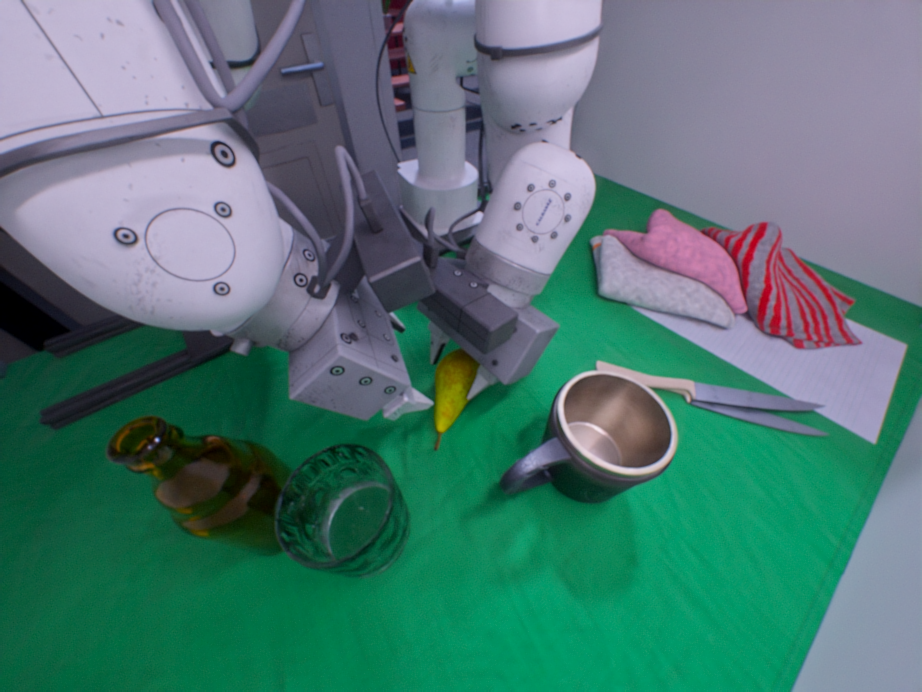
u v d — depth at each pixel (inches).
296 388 7.41
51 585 10.76
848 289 19.95
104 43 3.34
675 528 11.71
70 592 10.64
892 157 17.28
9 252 30.20
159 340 17.65
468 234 22.29
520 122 8.94
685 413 14.64
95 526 11.87
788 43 18.19
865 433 13.96
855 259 20.11
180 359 15.79
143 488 12.72
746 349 16.96
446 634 9.92
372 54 44.17
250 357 16.86
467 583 10.72
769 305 16.95
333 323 7.63
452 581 10.76
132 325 17.97
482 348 8.63
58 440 14.01
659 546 11.36
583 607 10.31
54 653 9.71
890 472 12.79
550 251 9.93
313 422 14.48
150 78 3.63
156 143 3.79
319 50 35.98
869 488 12.54
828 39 17.10
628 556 11.17
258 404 15.08
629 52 24.14
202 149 4.11
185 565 11.09
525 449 13.62
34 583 10.80
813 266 21.43
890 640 8.14
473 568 10.98
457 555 11.23
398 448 13.68
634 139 26.66
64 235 3.64
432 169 20.10
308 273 7.28
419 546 11.40
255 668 9.47
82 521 11.98
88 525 11.90
